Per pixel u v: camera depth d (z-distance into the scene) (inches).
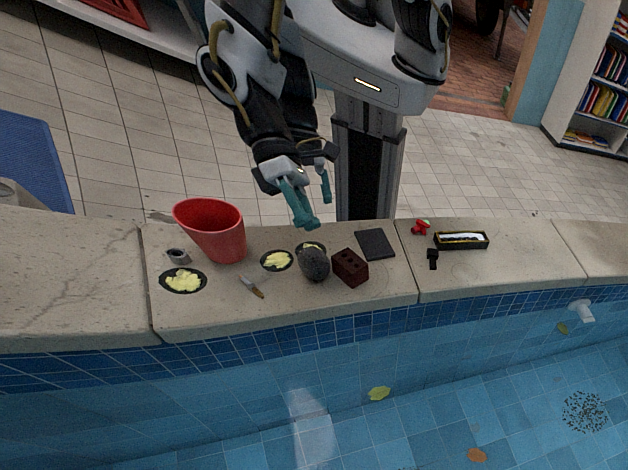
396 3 24.86
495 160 112.86
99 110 64.56
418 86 28.41
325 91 96.73
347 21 28.08
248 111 17.80
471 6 194.69
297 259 27.89
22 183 53.52
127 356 24.10
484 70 153.06
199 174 66.40
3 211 22.68
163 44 71.76
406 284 33.19
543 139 136.02
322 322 31.41
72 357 22.72
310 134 22.63
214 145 71.29
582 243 47.67
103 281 22.63
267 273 27.85
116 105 66.48
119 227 24.72
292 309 27.43
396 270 33.48
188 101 74.12
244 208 66.94
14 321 20.12
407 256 35.05
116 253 23.78
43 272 21.74
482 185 102.53
